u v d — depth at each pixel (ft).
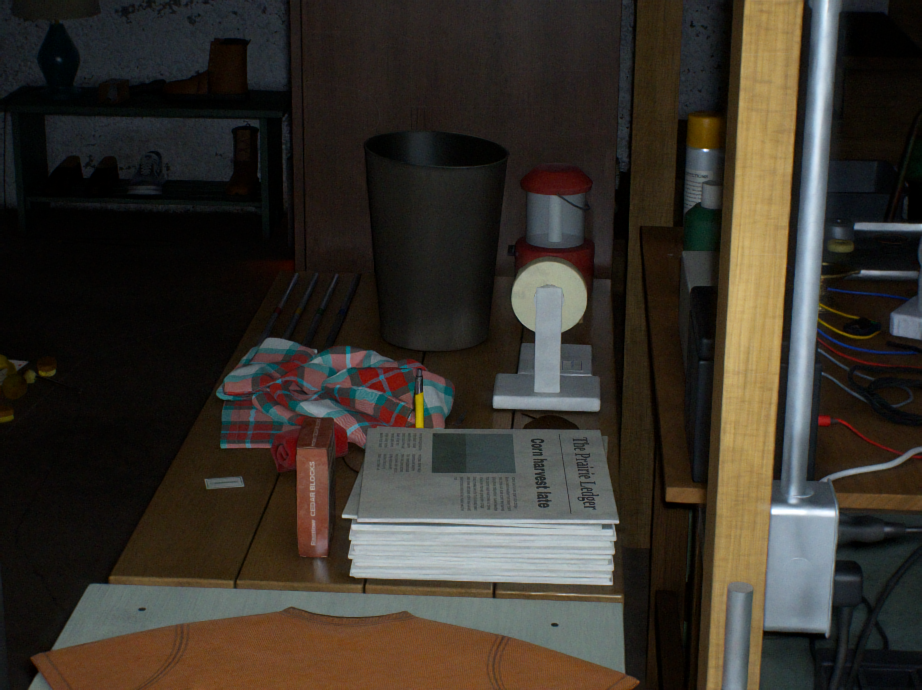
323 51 10.572
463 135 9.742
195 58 21.703
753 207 4.143
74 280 19.607
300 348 9.118
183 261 20.315
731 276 4.195
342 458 8.121
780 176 4.117
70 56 21.007
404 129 10.681
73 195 21.279
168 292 19.229
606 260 10.841
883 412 7.855
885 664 5.385
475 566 6.976
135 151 22.093
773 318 4.219
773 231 4.157
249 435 8.327
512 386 8.792
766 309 4.213
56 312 18.562
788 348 6.998
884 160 18.669
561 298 8.567
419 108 10.637
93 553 13.265
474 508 6.984
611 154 10.646
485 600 6.684
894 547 6.662
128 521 13.793
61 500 14.150
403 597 6.701
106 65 21.791
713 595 4.440
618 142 21.671
